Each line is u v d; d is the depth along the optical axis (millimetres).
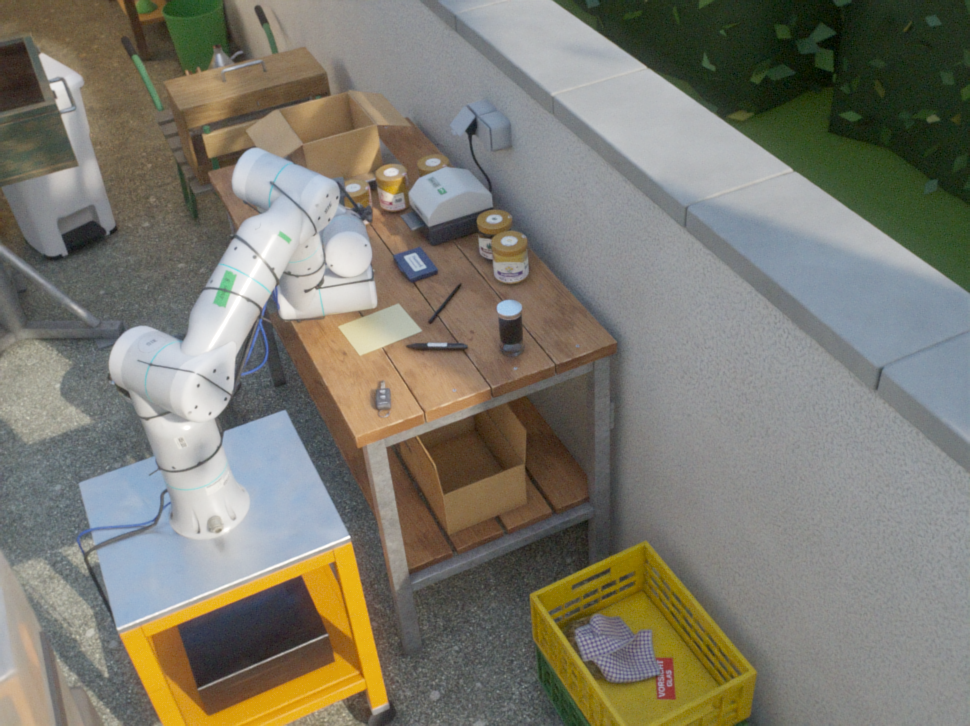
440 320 2424
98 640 2746
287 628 2343
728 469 2086
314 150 2739
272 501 2165
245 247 1894
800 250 1766
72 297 3899
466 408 2252
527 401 2918
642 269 2141
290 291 2246
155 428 1943
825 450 1753
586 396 2646
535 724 2489
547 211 2488
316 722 2529
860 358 1574
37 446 3311
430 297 2477
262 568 2036
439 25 2733
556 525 2616
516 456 2575
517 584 2797
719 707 2194
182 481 2021
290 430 2320
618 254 2219
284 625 2350
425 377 2266
